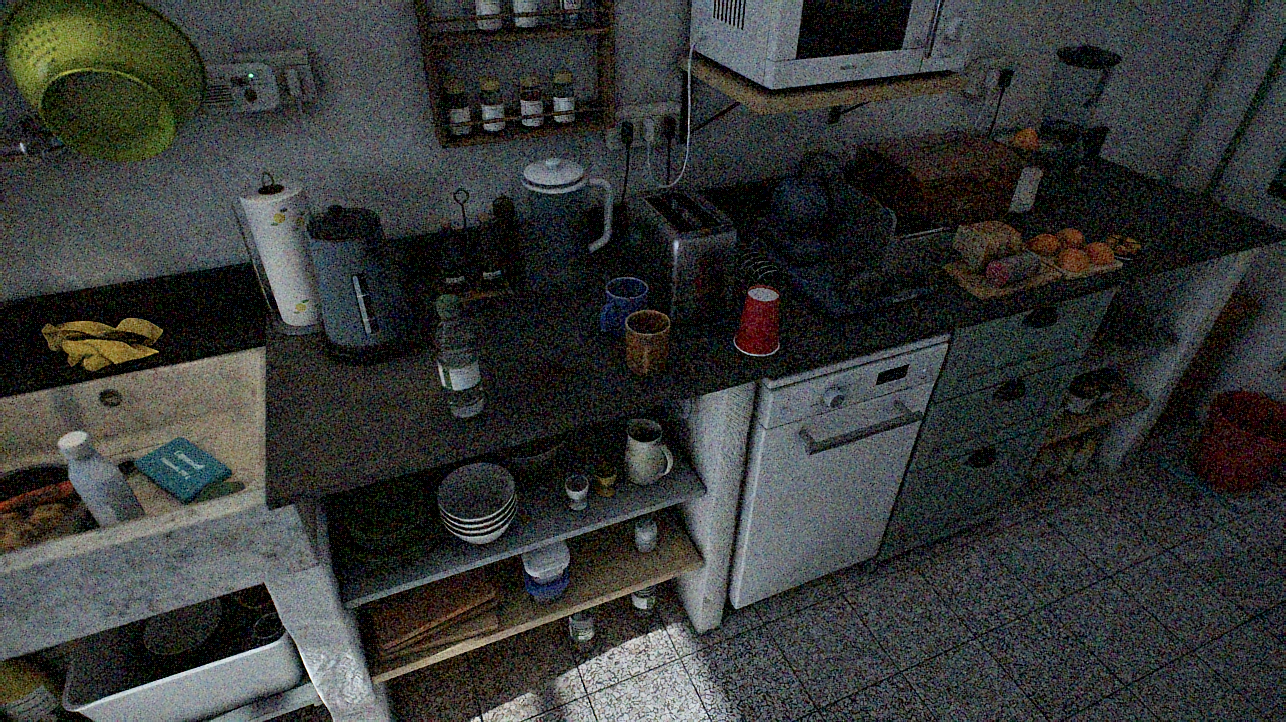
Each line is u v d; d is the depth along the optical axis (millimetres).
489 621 1501
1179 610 1943
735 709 1697
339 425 1160
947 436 1730
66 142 1008
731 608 1920
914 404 1591
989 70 1843
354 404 1203
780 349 1358
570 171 1382
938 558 2068
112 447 1316
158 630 1425
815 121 1766
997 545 2111
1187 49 2164
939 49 1356
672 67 1536
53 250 1267
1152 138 2341
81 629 1047
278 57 1203
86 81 975
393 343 1305
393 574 1349
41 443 1277
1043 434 1913
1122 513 2222
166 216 1308
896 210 1703
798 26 1211
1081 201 1954
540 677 1752
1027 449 1935
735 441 1447
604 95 1465
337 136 1348
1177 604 1958
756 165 1769
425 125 1400
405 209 1479
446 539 1418
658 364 1270
